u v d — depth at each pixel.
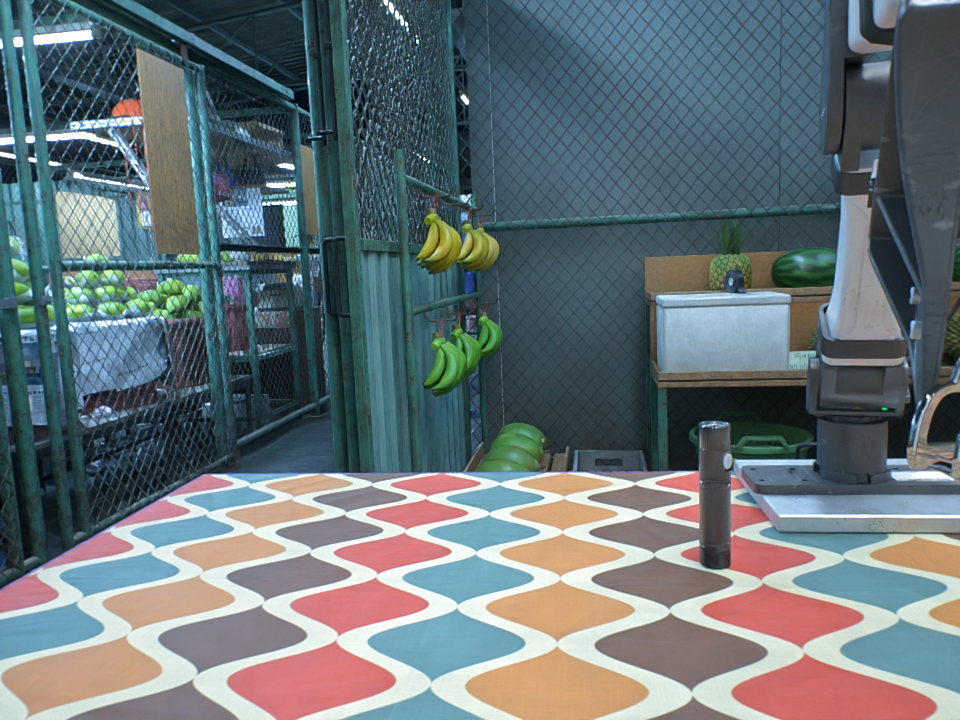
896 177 0.248
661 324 2.451
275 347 4.836
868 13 0.469
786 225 2.976
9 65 2.437
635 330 3.032
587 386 3.191
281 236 4.841
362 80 1.776
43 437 2.815
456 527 0.705
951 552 0.598
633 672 0.443
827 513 0.652
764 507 0.702
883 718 0.390
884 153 0.242
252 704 0.428
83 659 0.488
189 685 0.451
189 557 0.659
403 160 1.816
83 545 0.702
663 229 3.054
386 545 0.666
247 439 4.121
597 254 3.110
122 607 0.564
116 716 0.422
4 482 2.376
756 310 2.346
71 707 0.433
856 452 0.698
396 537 0.685
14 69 2.447
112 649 0.500
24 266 2.842
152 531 0.732
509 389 3.248
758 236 2.998
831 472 0.711
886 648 0.458
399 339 2.059
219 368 3.821
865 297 0.615
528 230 3.143
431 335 2.483
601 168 3.061
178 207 3.350
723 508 0.576
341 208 1.730
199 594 0.580
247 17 10.332
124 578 0.619
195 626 0.527
